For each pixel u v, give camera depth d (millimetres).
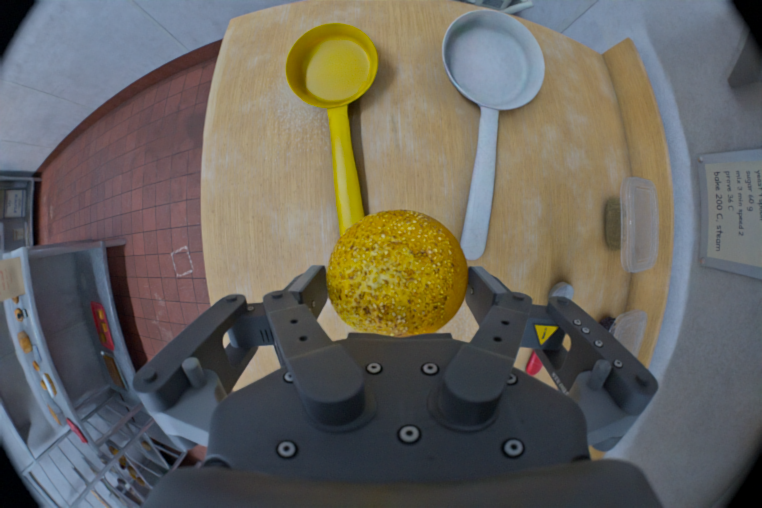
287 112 260
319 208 276
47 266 561
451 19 252
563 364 64
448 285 109
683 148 174
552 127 277
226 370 66
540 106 273
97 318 901
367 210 279
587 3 236
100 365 956
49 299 552
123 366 951
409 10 248
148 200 1083
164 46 694
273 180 269
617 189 293
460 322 300
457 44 233
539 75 214
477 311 111
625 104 257
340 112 239
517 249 293
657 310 239
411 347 62
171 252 1131
